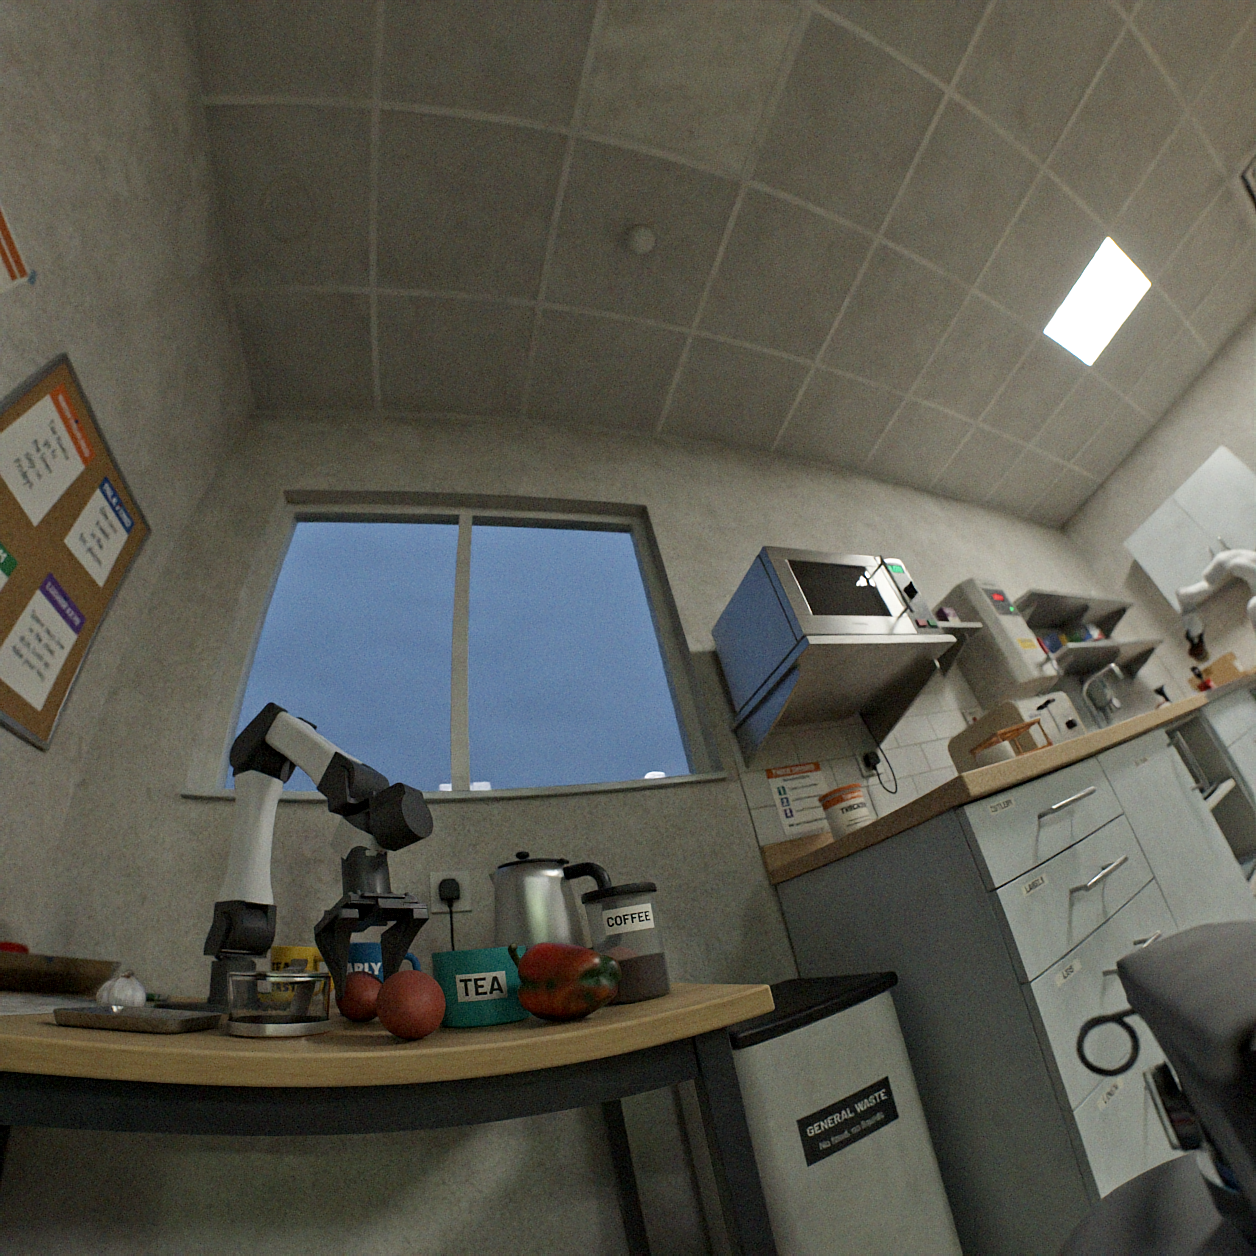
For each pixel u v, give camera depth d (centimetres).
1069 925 53.4
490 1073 27.5
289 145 95.7
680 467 206.1
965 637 161.0
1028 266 160.0
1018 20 84.9
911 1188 43.2
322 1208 47.7
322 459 155.8
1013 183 130.8
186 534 121.3
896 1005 67.9
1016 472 271.4
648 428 212.3
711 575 168.7
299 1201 47.2
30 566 62.4
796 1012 57.7
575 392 191.5
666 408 205.0
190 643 103.0
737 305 170.8
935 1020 59.7
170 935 66.1
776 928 101.6
